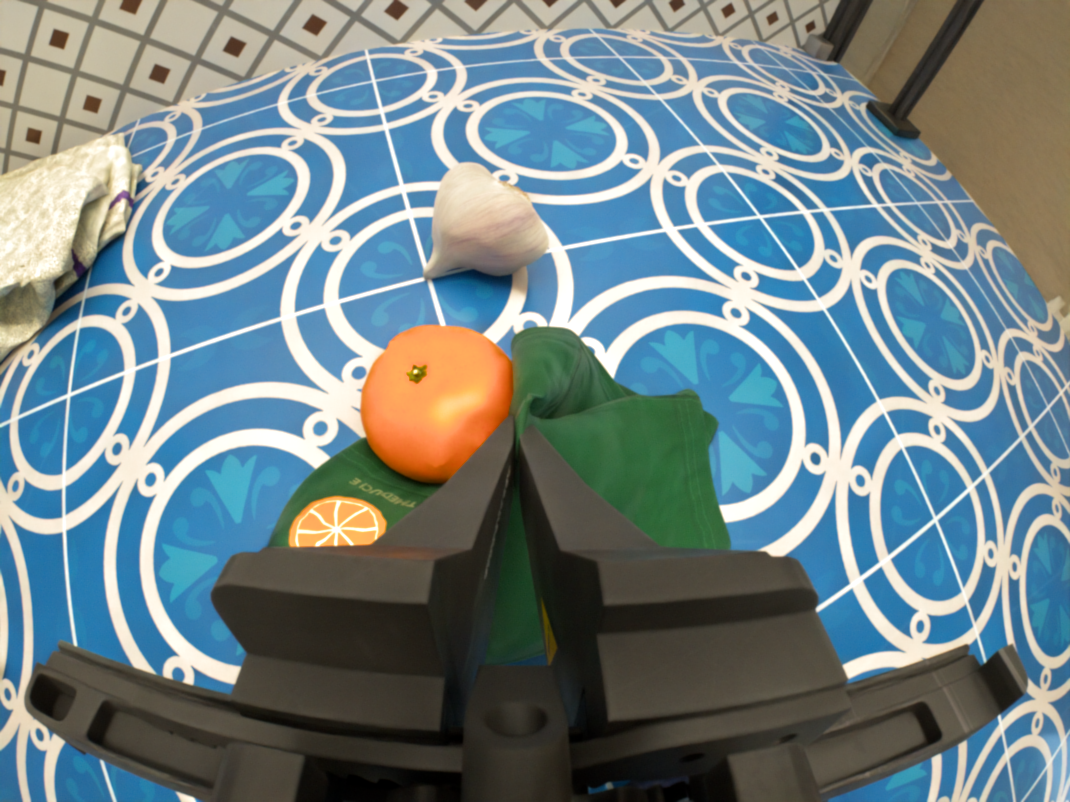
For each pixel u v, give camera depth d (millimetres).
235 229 258
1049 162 830
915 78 377
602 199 296
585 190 298
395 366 182
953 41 314
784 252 297
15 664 131
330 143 299
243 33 298
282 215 266
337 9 318
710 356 252
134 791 123
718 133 352
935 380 268
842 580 205
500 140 313
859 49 1286
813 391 250
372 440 180
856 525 218
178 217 260
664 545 183
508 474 104
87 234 222
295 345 229
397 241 264
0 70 179
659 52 413
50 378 201
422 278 254
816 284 288
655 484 185
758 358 255
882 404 253
